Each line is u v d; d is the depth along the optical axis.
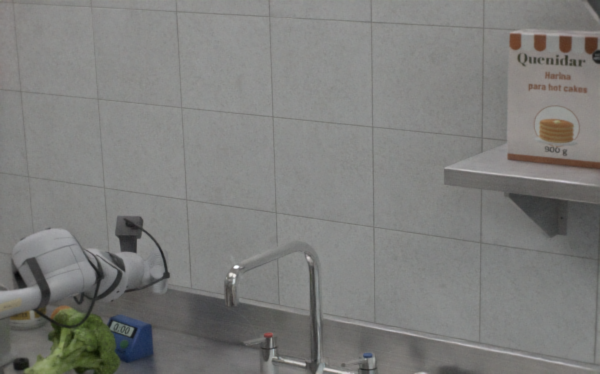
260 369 2.447
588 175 1.948
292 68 2.385
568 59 1.964
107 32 2.595
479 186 1.991
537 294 2.238
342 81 2.336
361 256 2.410
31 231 2.851
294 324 2.505
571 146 1.997
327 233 2.437
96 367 2.411
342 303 2.460
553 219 2.161
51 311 2.811
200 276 2.628
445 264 2.319
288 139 2.430
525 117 2.022
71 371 2.478
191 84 2.517
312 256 2.309
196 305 2.625
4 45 2.752
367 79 2.308
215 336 2.619
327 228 2.434
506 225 2.236
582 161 1.995
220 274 2.599
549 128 2.007
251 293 2.570
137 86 2.589
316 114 2.383
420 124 2.274
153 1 2.515
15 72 2.755
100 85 2.640
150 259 2.409
